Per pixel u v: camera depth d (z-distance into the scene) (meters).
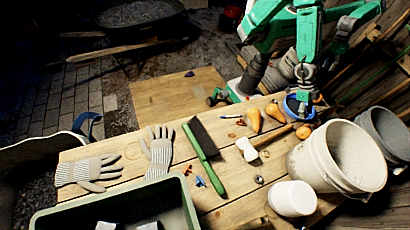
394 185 0.576
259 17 0.629
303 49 0.518
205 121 0.727
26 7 1.578
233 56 2.326
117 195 0.411
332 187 0.463
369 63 1.222
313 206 0.431
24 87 1.676
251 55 1.978
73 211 0.406
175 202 0.532
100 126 1.511
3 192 0.835
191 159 0.640
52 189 0.973
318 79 1.605
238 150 0.665
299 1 0.446
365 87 1.304
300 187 0.458
